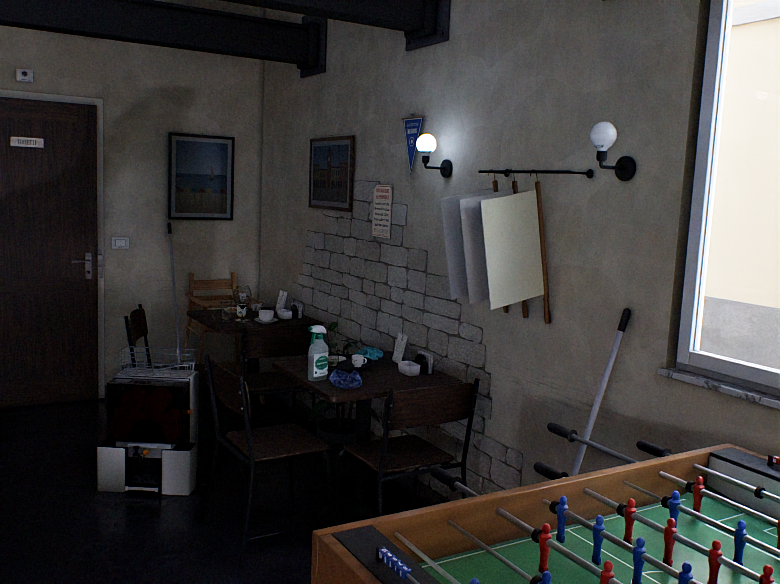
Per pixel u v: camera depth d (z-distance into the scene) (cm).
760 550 185.9
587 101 288.1
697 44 246.3
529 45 315.9
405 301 405.5
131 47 532.0
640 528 195.3
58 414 511.3
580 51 290.6
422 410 310.9
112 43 525.3
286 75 542.9
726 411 239.7
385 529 165.8
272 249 576.0
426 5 368.1
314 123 503.6
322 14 353.2
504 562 156.6
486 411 346.1
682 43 250.3
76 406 530.7
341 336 474.6
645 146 264.7
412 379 349.8
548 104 306.9
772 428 226.3
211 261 582.0
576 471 268.8
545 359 312.6
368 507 370.4
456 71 361.7
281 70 550.8
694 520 201.7
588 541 186.6
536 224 298.5
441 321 376.6
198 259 576.6
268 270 584.5
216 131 570.4
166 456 386.5
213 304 525.0
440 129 374.8
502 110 332.5
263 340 421.7
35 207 509.6
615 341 271.2
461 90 358.6
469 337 356.9
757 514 185.4
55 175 513.3
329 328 416.7
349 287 462.7
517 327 327.6
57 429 481.3
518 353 327.5
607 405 283.5
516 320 328.1
